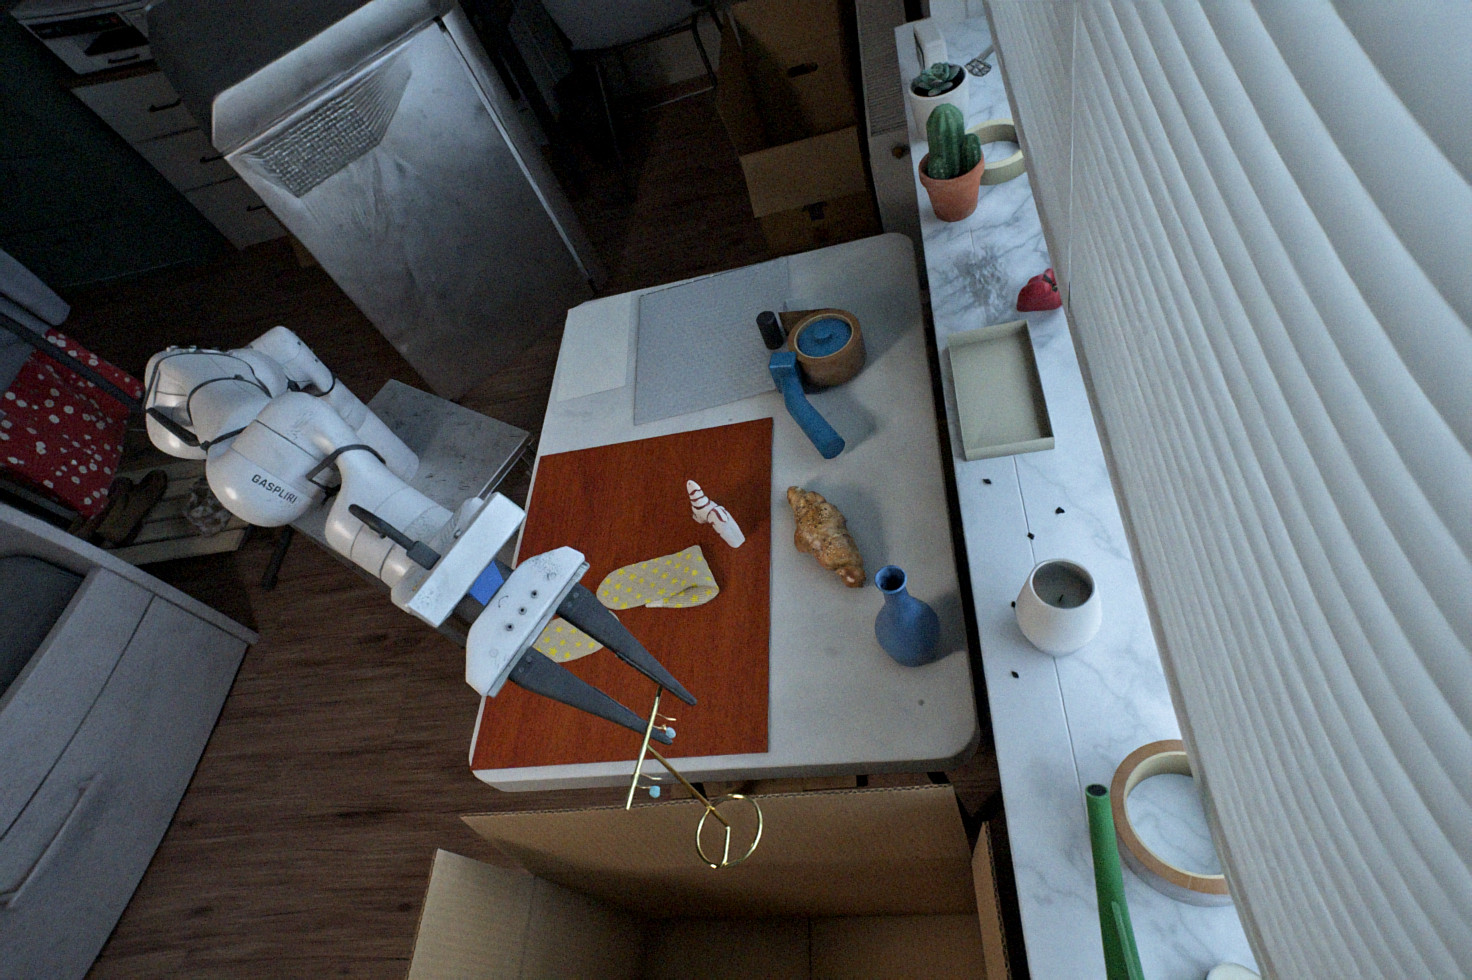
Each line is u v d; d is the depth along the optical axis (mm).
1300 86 256
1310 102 251
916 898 987
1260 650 369
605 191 2952
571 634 1025
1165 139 410
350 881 1736
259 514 618
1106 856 503
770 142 2702
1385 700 270
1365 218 243
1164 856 612
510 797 1731
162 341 3315
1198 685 488
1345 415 259
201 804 1968
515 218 2287
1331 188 254
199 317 3338
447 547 540
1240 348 334
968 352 936
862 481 1028
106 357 3369
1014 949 1315
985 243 1026
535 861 899
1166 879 564
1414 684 252
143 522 2414
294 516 639
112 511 2371
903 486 1005
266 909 1762
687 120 3051
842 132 2144
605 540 1098
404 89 1961
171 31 2098
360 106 1931
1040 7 698
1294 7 271
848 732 856
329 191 1993
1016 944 1318
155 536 2343
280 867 1807
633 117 3186
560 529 1134
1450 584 225
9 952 1702
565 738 950
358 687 2022
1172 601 520
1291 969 428
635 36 2465
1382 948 325
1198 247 369
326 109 1897
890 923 1090
